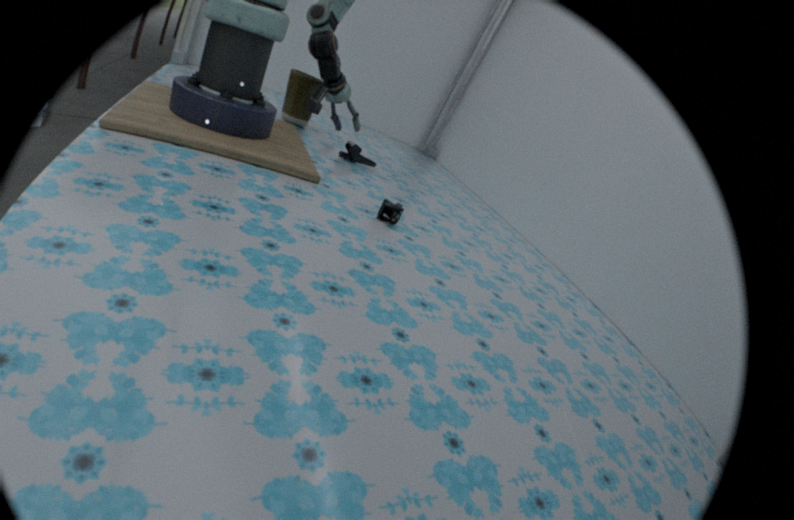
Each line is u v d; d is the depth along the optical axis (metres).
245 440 0.179
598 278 0.707
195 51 0.875
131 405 0.165
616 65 0.651
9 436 0.126
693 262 0.539
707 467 0.400
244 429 0.183
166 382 0.183
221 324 0.230
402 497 0.192
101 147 0.338
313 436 0.198
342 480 0.185
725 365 0.478
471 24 0.999
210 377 0.197
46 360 0.159
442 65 1.085
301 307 0.280
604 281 0.694
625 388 0.452
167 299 0.226
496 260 0.614
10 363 0.148
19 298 0.174
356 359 0.261
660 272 0.594
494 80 1.010
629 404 0.419
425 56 1.052
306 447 0.191
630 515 0.260
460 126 1.145
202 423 0.175
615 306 0.670
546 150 0.839
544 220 0.837
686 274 0.550
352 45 0.979
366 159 0.709
